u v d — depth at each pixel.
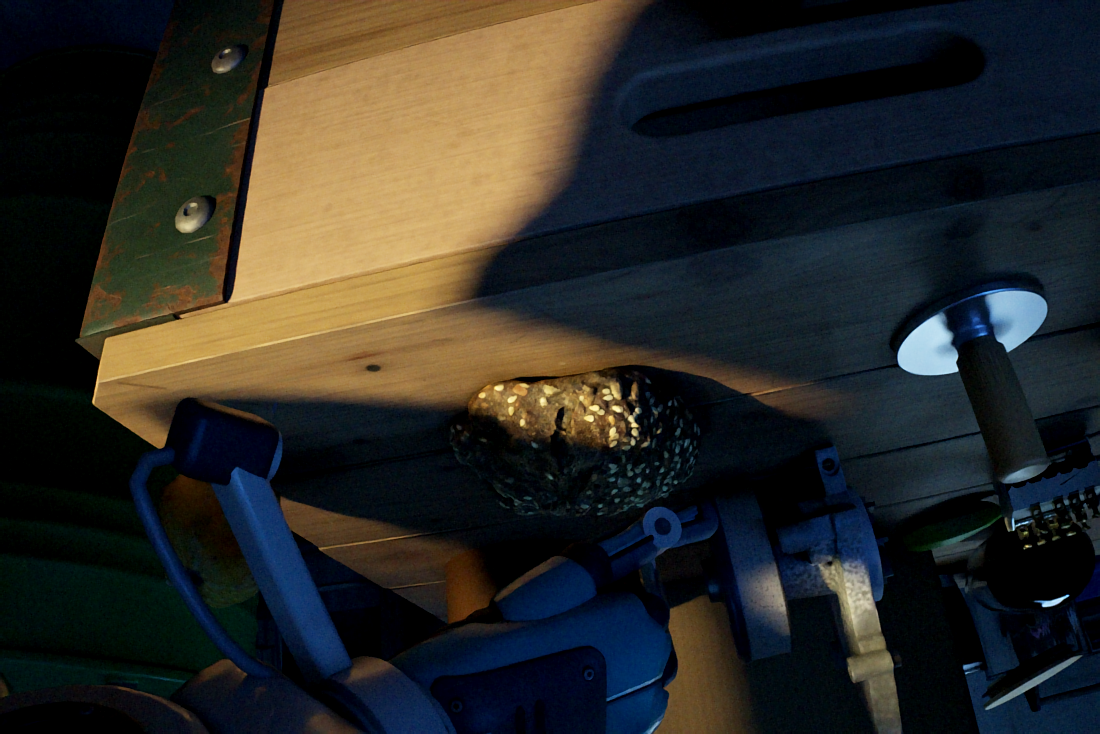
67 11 1.022
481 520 0.472
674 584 0.659
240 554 0.314
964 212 0.255
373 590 2.809
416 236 0.292
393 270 0.287
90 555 0.764
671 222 0.271
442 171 0.306
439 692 0.157
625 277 0.270
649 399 0.320
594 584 0.187
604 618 0.178
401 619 2.346
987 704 0.759
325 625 0.153
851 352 0.334
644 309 0.289
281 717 0.129
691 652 0.629
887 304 0.303
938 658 0.582
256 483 0.147
